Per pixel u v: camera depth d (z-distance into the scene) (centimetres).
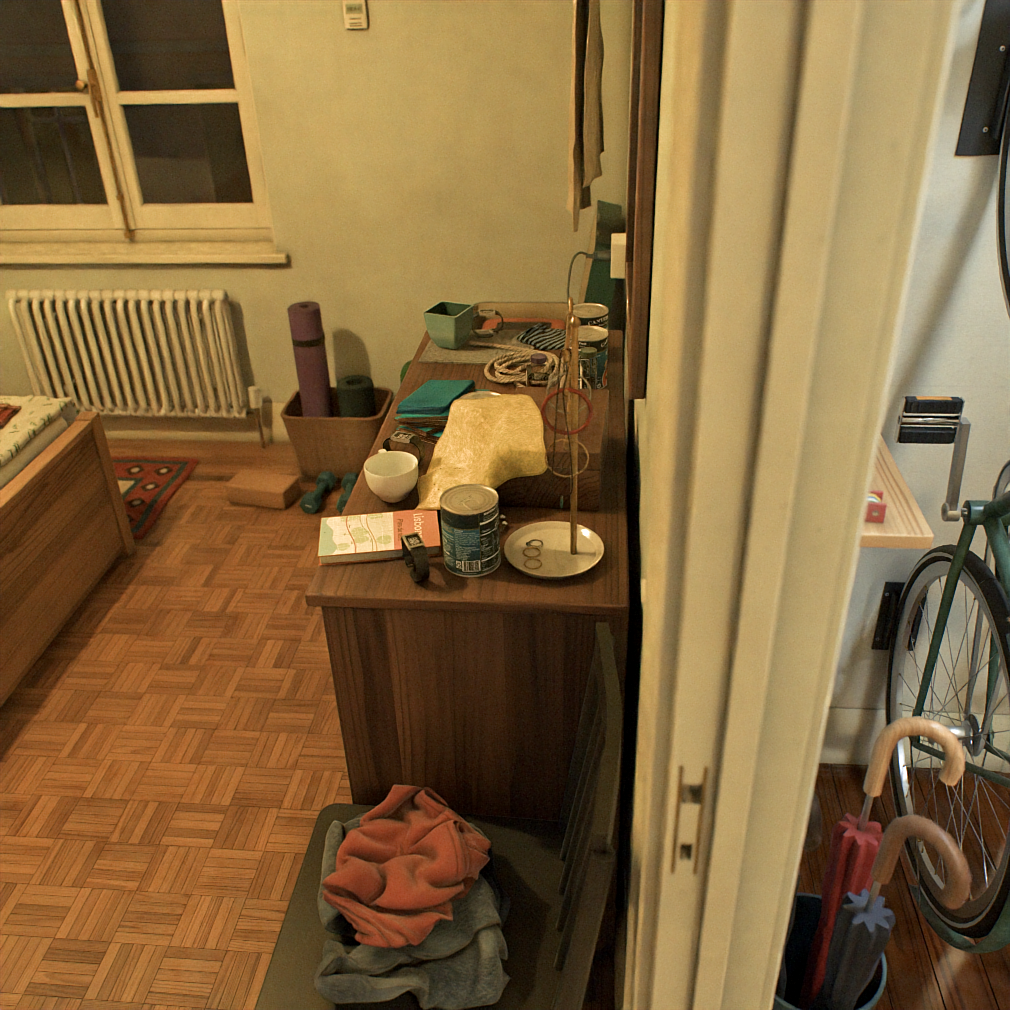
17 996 183.7
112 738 242.6
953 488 158.3
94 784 229.6
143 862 209.7
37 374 379.3
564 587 142.6
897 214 61.6
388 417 194.3
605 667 127.3
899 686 206.1
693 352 68.3
